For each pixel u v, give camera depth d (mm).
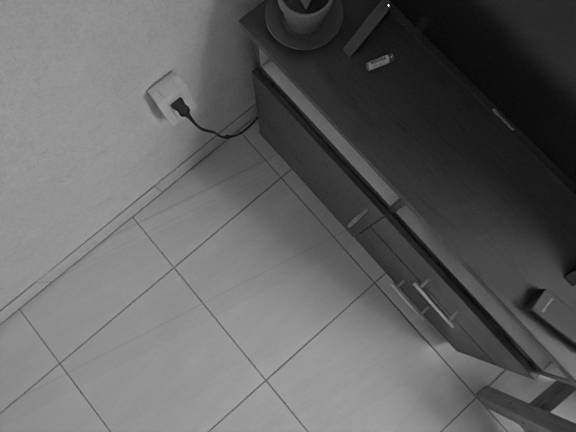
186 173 1340
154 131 1000
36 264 1128
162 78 852
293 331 1258
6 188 789
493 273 666
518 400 1078
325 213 1314
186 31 787
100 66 705
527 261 668
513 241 674
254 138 1355
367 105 713
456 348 1166
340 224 1308
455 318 971
